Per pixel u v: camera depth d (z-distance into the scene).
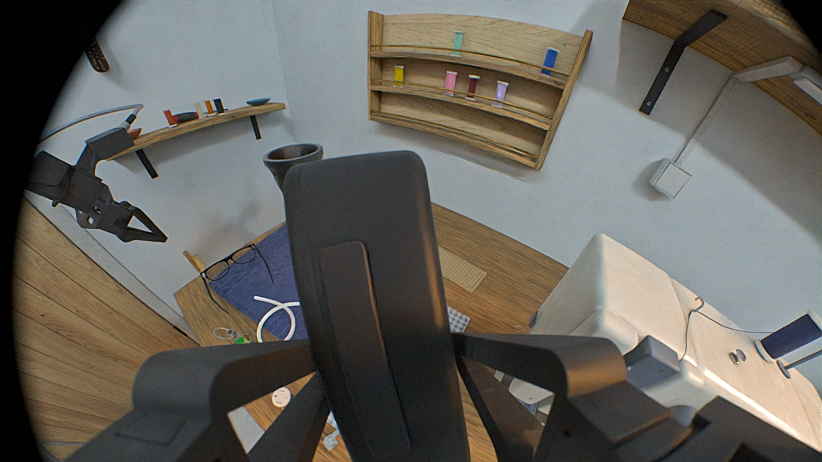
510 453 0.057
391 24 0.378
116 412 0.456
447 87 0.426
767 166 0.216
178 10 0.229
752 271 0.329
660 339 0.104
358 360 0.058
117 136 0.113
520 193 0.569
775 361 0.117
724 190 0.293
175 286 0.622
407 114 0.547
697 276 0.426
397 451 0.064
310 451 0.053
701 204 0.338
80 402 0.325
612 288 0.123
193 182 0.545
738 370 0.099
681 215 0.378
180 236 0.579
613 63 0.277
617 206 0.455
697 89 0.225
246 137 0.640
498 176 0.568
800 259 0.242
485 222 0.688
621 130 0.350
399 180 0.058
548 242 0.622
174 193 0.499
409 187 0.059
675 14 0.143
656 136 0.319
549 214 0.566
